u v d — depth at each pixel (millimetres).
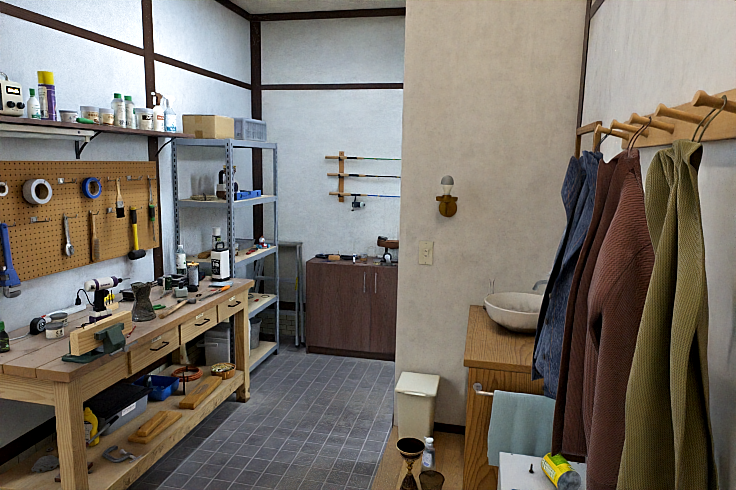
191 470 2763
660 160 849
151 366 3415
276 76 4564
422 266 2591
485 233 2498
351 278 4246
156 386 3217
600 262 1081
